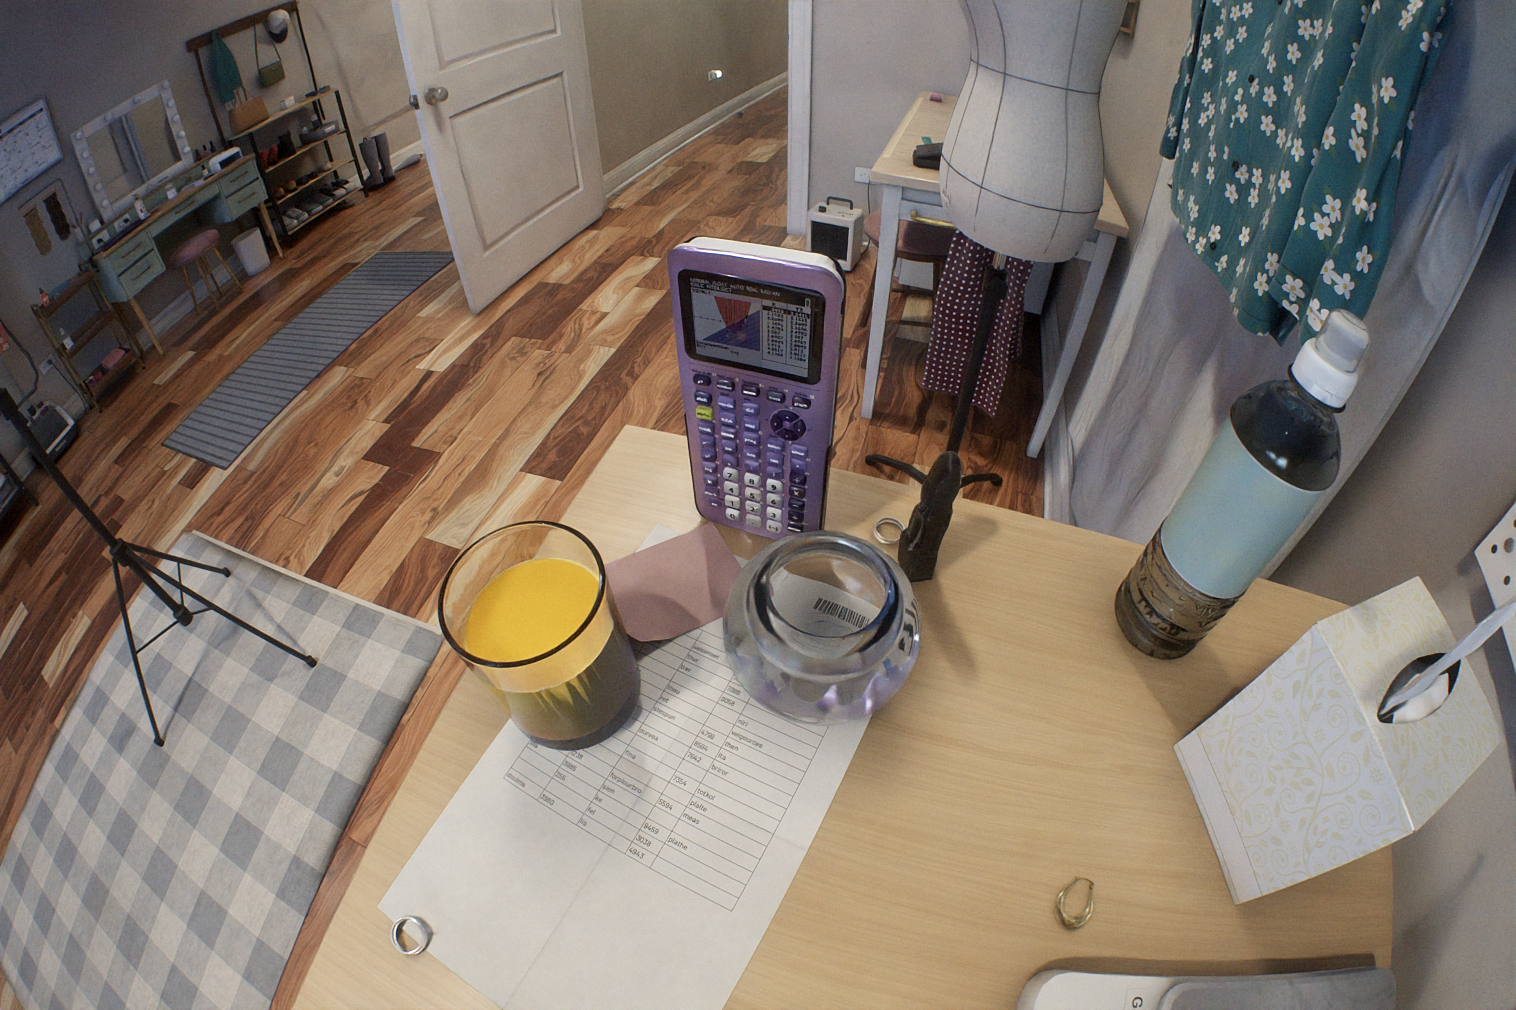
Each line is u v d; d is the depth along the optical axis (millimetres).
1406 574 312
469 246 2121
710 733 316
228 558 1537
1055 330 1989
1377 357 349
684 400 336
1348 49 208
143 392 2258
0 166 1144
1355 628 192
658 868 272
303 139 3086
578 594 287
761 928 253
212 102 2322
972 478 1549
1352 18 189
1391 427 348
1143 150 1121
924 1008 226
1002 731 312
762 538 398
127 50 1572
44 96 1207
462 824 282
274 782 1119
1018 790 290
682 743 313
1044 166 743
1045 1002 202
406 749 1201
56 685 1203
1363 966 180
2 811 882
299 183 3118
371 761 1174
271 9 2347
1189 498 271
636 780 300
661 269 2479
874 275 1965
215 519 1649
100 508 1720
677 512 413
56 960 673
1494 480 221
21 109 1097
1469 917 151
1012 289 1309
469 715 321
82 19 1149
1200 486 260
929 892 261
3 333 1505
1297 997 169
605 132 2872
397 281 2607
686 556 388
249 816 1059
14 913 697
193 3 1798
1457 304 252
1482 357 229
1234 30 364
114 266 1939
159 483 1787
